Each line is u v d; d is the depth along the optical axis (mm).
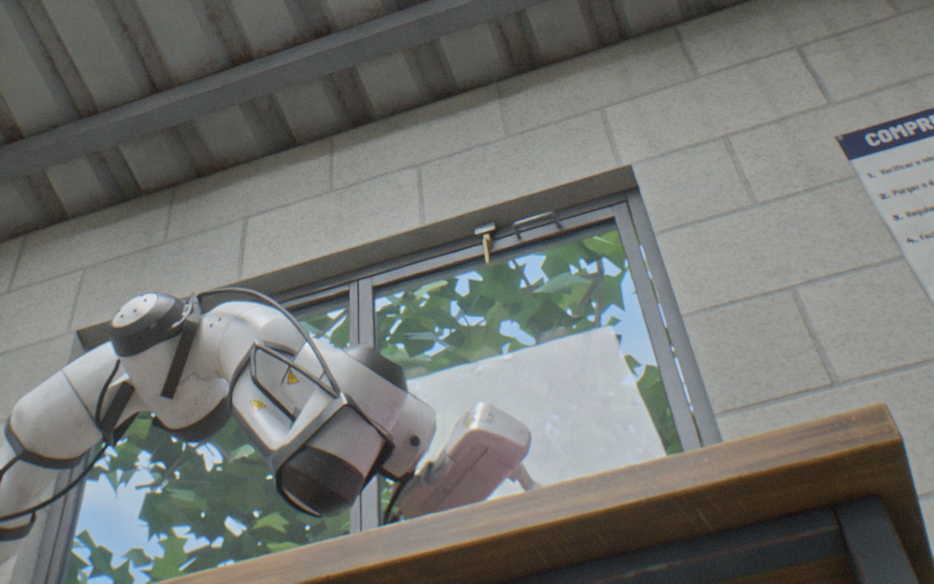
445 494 1435
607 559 1071
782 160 2154
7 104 2834
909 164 2029
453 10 2582
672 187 2206
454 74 2717
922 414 1657
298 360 1415
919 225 1918
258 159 2813
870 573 974
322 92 2758
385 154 2635
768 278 1951
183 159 2873
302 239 2504
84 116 2866
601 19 2677
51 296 2687
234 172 2808
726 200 2127
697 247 2064
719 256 2028
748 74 2382
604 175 2317
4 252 2912
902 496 1027
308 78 2677
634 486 1052
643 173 2267
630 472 1065
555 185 2335
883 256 1898
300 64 2659
